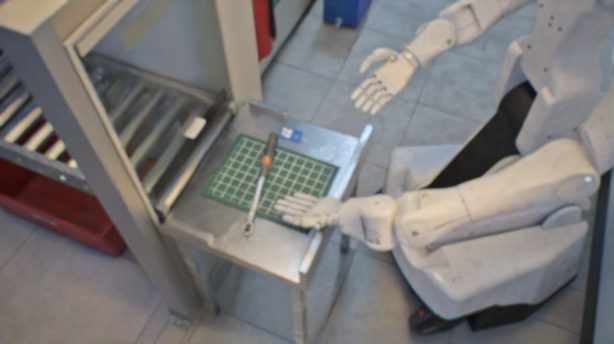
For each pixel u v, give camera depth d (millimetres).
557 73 1035
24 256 1891
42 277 1843
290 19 2467
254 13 1490
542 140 1158
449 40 1202
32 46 758
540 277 1508
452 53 2512
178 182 1325
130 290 1812
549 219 1473
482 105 2311
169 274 1442
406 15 2681
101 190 1110
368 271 1849
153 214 1240
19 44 769
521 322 1737
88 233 1718
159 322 1745
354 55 2507
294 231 1244
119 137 1406
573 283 1817
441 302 1458
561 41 977
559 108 1070
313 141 1405
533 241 1493
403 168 1650
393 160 1668
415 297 1791
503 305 1568
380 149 2170
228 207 1284
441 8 2713
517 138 1211
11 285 1826
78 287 1820
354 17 2553
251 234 1240
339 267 1858
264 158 1334
